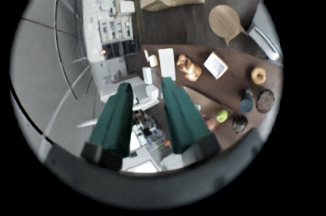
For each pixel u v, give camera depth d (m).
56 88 1.159
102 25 2.625
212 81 0.395
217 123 0.363
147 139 3.160
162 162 1.820
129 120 0.063
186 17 1.026
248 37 0.331
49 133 0.392
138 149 2.868
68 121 1.188
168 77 0.080
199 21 0.864
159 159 2.273
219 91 0.356
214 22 0.432
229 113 0.283
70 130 1.086
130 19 3.064
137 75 4.112
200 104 0.506
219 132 0.338
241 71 0.213
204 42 0.930
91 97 3.805
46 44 0.843
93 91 4.572
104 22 2.559
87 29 2.375
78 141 1.128
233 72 0.259
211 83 0.404
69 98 1.499
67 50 2.033
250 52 0.359
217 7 0.337
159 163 2.080
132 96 0.092
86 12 2.076
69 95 1.545
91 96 3.862
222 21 0.364
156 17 1.669
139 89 2.883
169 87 0.065
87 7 2.004
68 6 1.549
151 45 0.932
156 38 1.960
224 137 0.286
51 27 0.869
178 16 1.152
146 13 1.955
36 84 0.514
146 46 1.048
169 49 0.685
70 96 1.583
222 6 0.294
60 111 0.946
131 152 2.699
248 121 0.146
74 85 2.021
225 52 0.280
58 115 0.832
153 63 0.962
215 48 0.329
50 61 1.039
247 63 0.174
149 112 4.267
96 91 5.344
